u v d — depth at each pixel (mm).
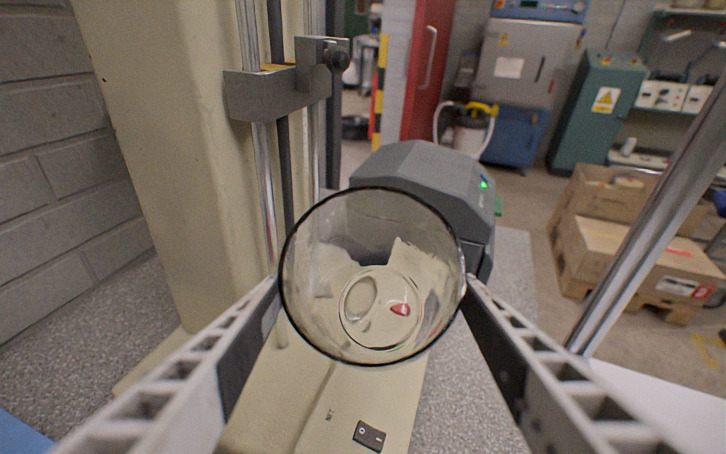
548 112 3026
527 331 100
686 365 1562
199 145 244
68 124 446
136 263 594
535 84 2895
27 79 396
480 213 509
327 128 994
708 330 1758
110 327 471
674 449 61
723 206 1871
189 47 208
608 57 3019
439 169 567
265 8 260
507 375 96
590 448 62
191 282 339
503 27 2769
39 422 362
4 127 386
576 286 1847
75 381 403
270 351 385
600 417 77
